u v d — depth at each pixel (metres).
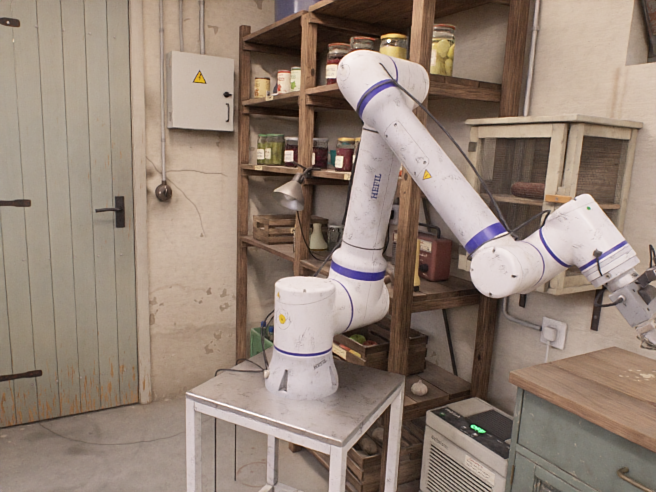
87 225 2.451
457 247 2.009
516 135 1.403
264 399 1.333
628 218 1.433
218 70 2.504
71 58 2.291
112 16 2.339
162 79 2.474
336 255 1.462
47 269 2.401
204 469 2.194
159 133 2.533
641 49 1.438
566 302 1.615
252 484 2.108
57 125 2.312
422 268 1.868
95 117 2.382
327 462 2.091
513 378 1.244
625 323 1.458
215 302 2.843
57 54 2.262
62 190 2.371
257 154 2.614
